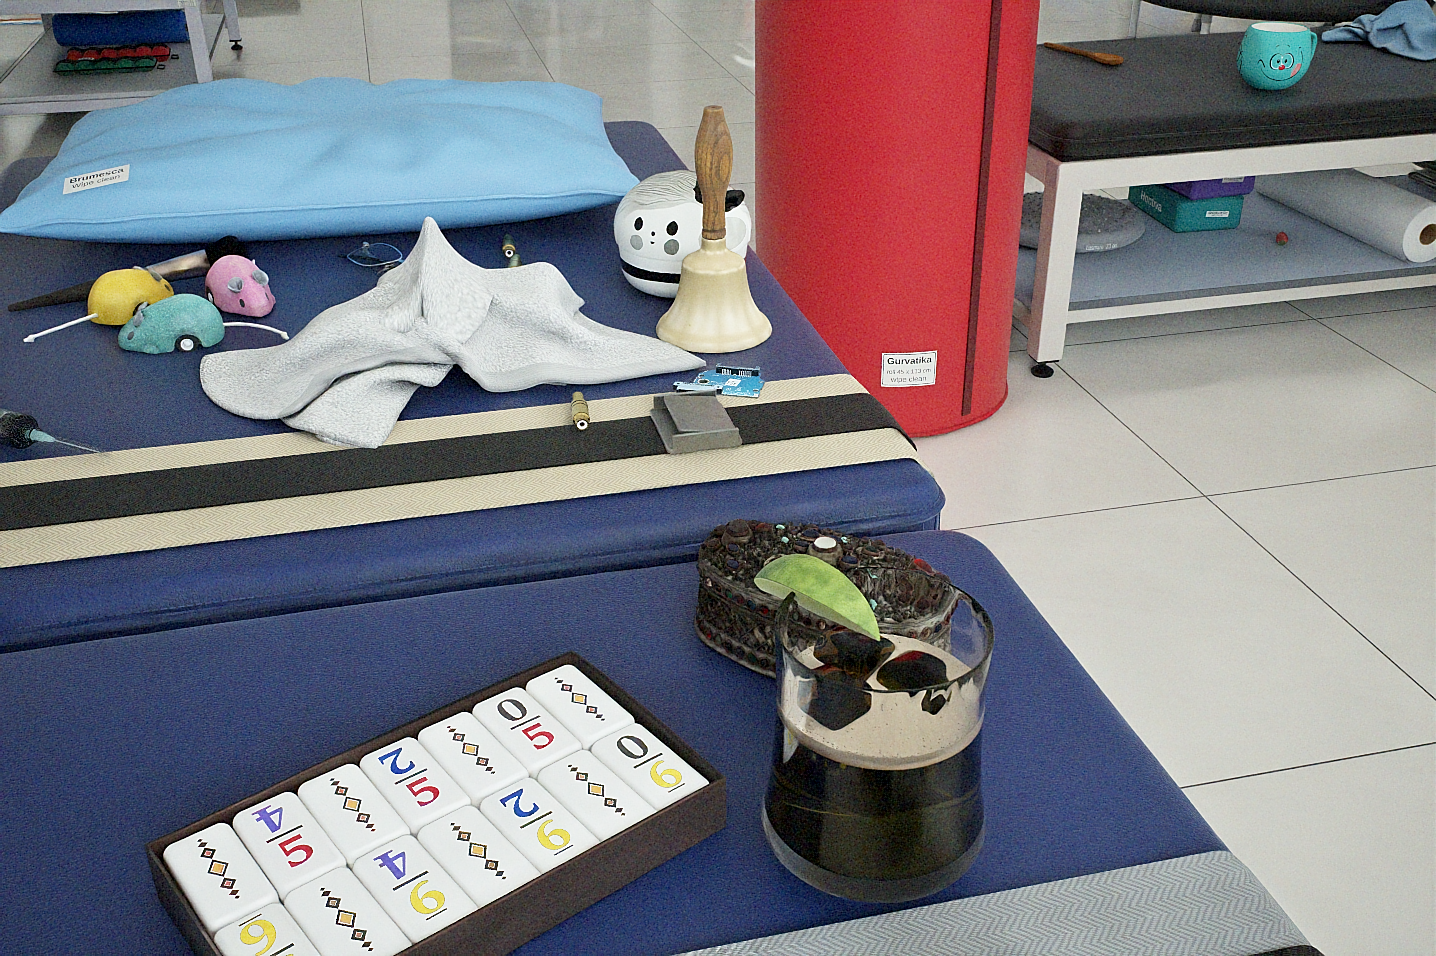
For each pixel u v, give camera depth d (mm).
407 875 495
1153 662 1803
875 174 2155
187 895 490
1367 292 2955
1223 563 2013
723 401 886
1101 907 509
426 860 502
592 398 898
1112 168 2406
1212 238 2885
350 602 731
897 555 648
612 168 1158
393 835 514
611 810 524
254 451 827
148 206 1091
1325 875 1473
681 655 651
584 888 508
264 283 1026
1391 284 2735
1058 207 2416
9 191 1292
